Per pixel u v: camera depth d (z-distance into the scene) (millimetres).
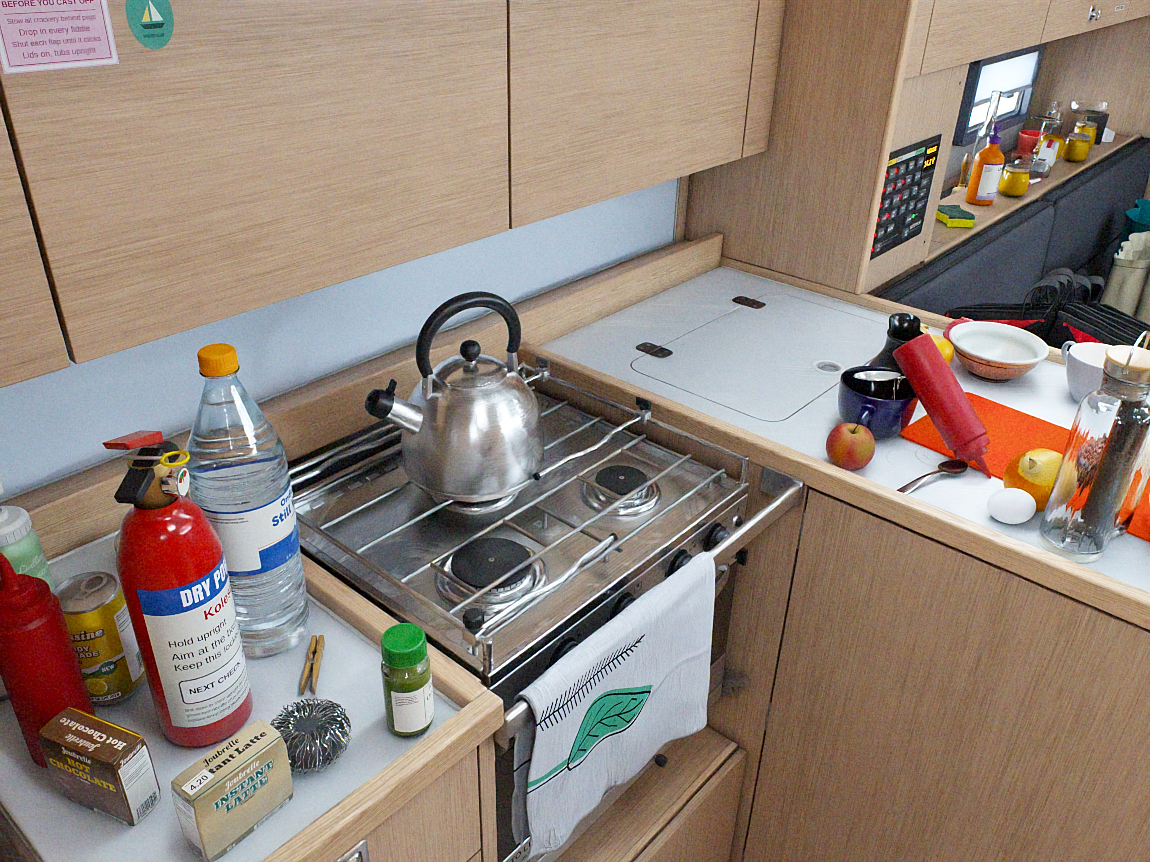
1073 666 1088
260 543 855
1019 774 1191
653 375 1488
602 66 1344
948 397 1241
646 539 1189
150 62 871
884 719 1305
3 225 824
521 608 1066
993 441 1326
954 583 1153
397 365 1345
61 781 763
